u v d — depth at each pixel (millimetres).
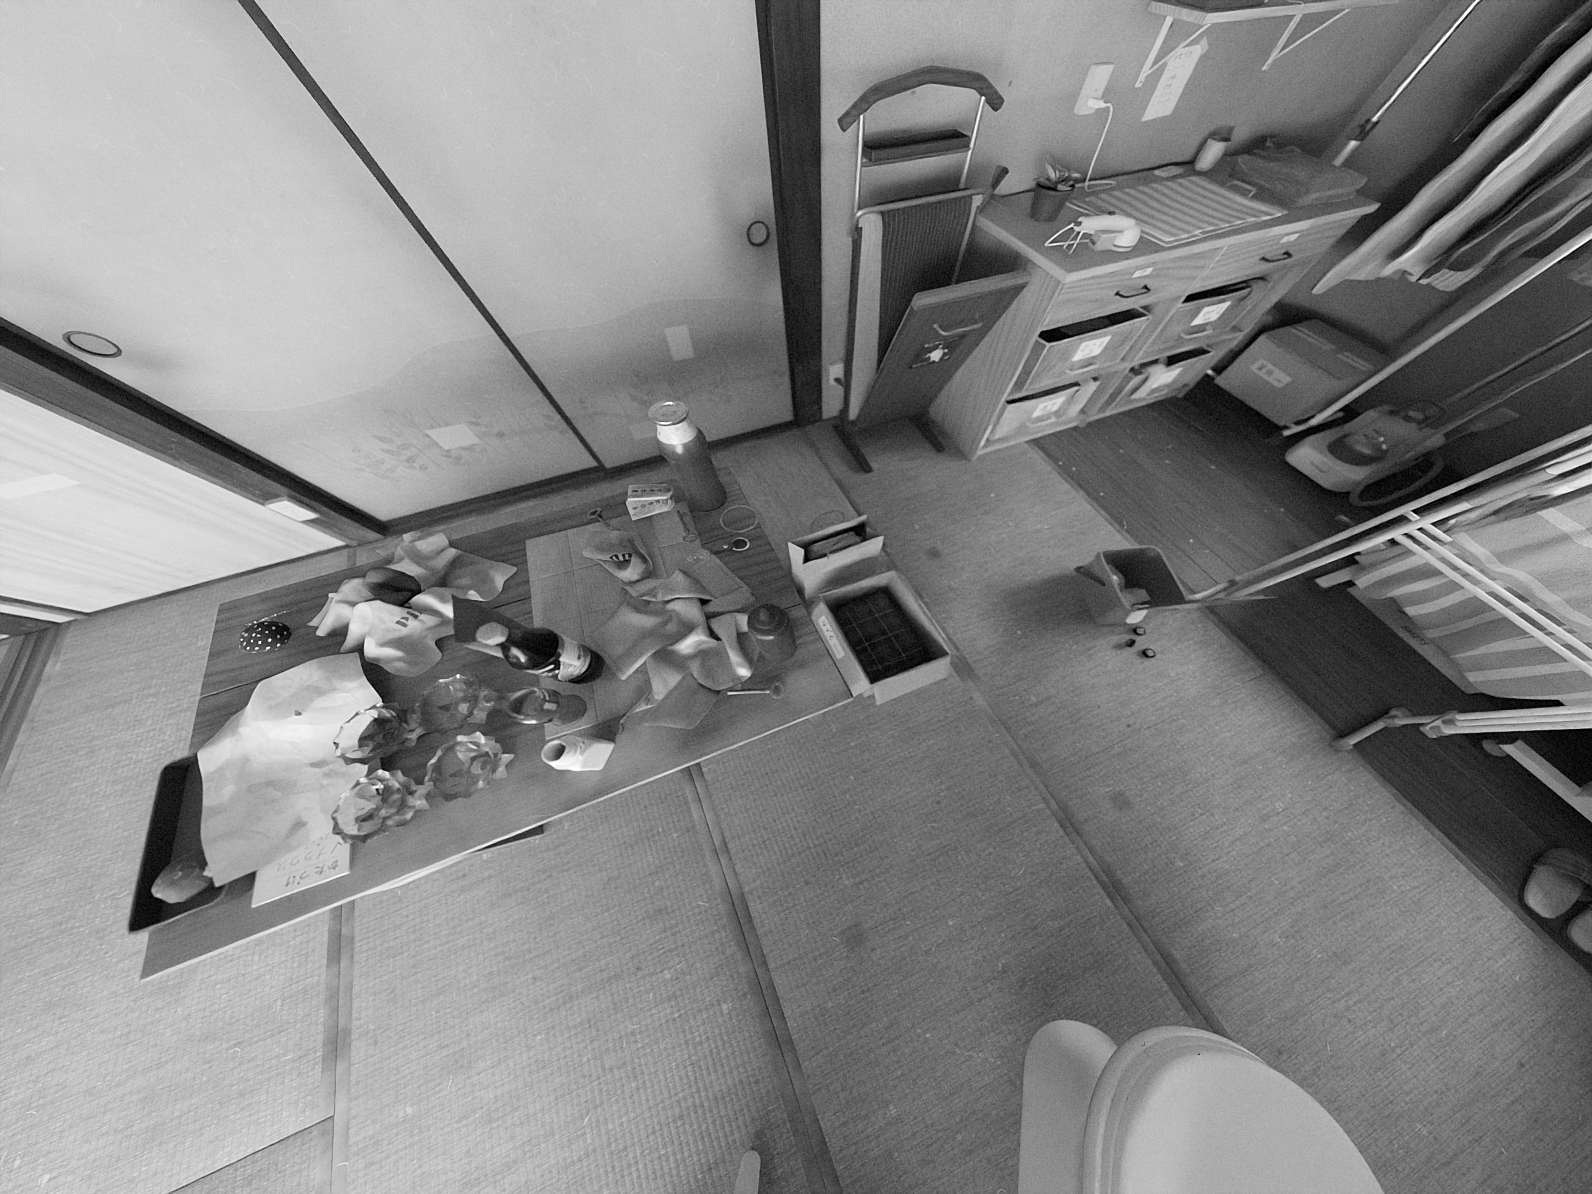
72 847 1136
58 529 1209
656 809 1180
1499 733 1281
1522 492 1256
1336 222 1331
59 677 1362
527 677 678
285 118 789
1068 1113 789
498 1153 875
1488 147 1175
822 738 1274
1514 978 1009
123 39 675
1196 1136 598
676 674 664
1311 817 1172
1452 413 1666
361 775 605
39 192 764
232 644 704
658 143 975
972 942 1040
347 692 629
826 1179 857
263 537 1459
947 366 1457
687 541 796
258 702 608
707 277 1261
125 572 1389
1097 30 1080
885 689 1163
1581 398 1421
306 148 826
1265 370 1775
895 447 1868
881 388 1450
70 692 1338
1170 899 1082
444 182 908
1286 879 1103
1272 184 1314
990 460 1831
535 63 818
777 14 860
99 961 1022
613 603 738
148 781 1215
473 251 1021
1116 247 1152
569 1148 878
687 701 509
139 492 1203
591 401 1470
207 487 1256
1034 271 1191
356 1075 929
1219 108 1369
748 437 1895
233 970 1014
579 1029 965
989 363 1491
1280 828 1159
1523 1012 980
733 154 1040
